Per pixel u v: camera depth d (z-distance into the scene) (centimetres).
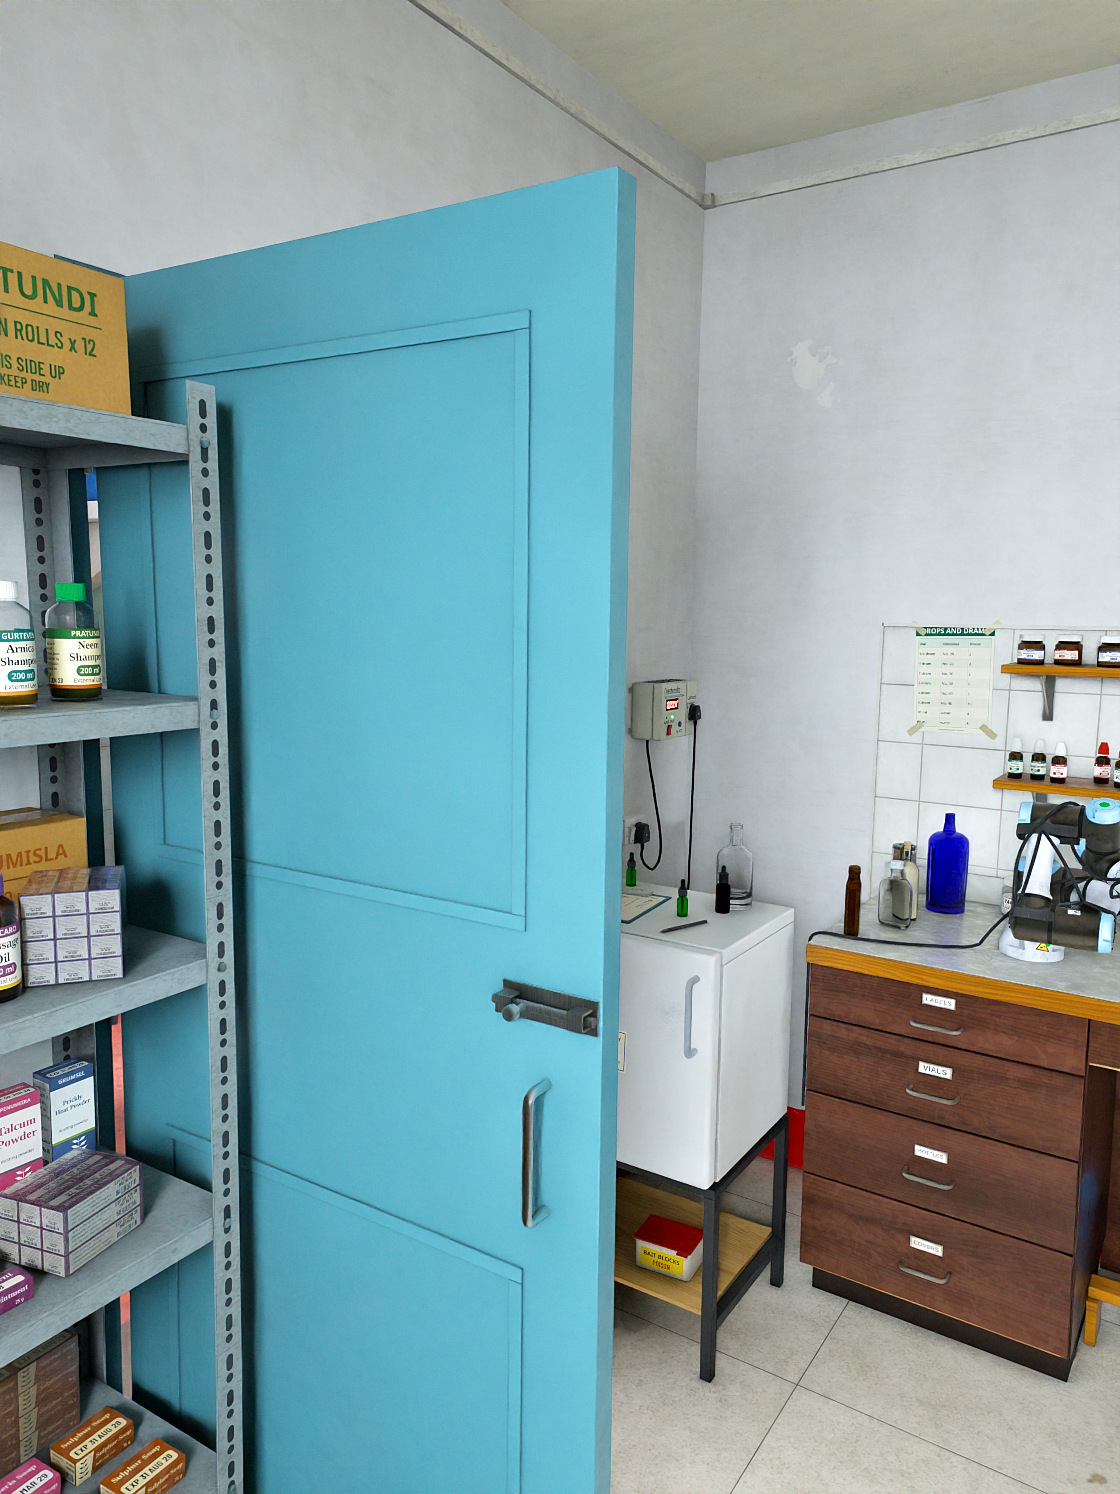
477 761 123.8
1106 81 248.1
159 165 160.9
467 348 118.4
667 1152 225.7
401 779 130.3
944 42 236.7
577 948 119.2
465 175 217.1
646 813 303.4
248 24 172.0
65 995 124.3
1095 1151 239.9
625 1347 241.4
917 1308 250.0
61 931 126.8
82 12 149.9
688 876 301.7
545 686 117.7
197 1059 157.0
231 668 144.3
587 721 115.3
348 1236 143.9
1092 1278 248.9
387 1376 142.6
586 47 239.1
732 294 299.2
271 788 142.7
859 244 279.9
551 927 120.8
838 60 244.0
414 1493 142.1
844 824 298.3
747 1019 232.2
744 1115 235.2
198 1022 156.0
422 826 129.4
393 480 125.9
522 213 112.9
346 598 131.9
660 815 310.6
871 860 295.2
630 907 247.2
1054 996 216.9
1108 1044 214.5
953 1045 230.7
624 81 254.0
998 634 271.8
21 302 117.0
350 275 126.0
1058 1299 225.2
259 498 138.0
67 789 155.5
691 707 299.1
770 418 297.1
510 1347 130.1
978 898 280.0
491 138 222.8
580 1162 122.1
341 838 136.8
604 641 113.1
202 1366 163.7
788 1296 259.8
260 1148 151.6
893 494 281.8
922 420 276.0
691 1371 234.5
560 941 120.3
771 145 288.0
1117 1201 270.2
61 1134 149.0
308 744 138.1
